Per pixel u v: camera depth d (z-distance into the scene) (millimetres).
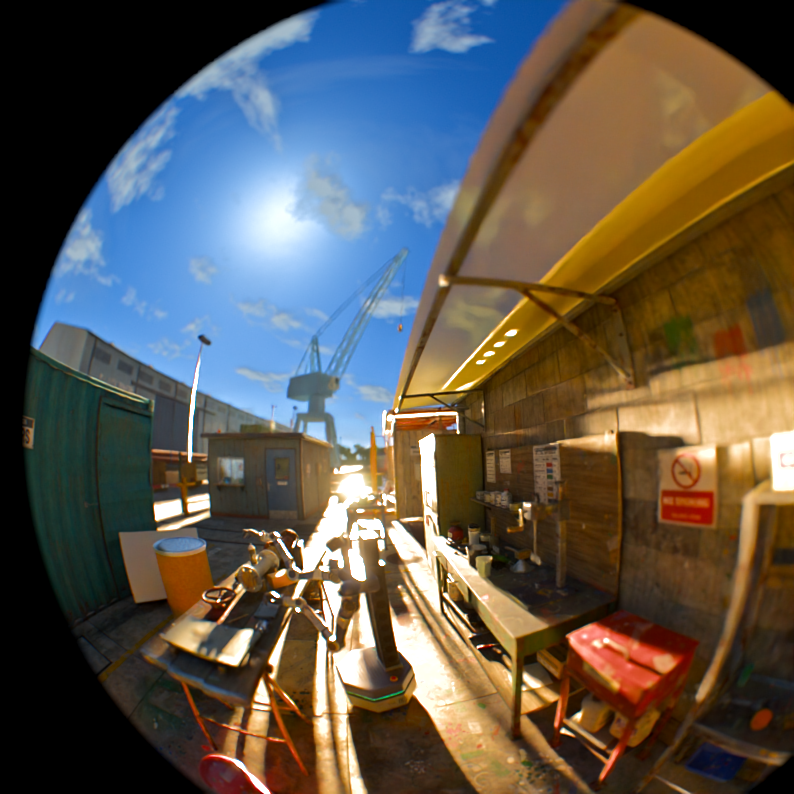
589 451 1427
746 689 302
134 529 1332
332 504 9832
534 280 1143
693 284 791
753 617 451
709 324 760
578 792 384
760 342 566
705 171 370
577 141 406
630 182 519
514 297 1284
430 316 1250
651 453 1082
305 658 1442
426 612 2512
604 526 1290
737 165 281
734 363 683
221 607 901
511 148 409
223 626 719
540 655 1383
